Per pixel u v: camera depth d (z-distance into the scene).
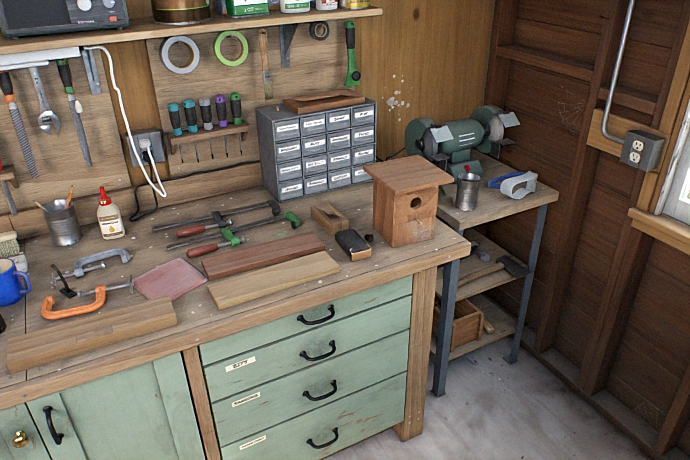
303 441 1.750
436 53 2.074
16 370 1.138
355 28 1.868
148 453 1.468
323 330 1.563
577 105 1.979
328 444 1.746
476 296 2.491
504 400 2.207
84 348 1.190
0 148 1.506
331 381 1.680
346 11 1.549
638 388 2.047
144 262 1.508
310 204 1.800
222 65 1.698
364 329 1.645
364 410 1.830
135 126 1.667
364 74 1.967
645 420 2.053
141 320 1.239
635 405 2.080
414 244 1.573
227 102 1.760
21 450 1.264
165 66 1.595
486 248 2.292
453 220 1.795
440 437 2.054
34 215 1.612
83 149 1.565
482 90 2.268
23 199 1.595
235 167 1.857
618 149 1.766
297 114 1.713
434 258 1.529
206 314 1.306
